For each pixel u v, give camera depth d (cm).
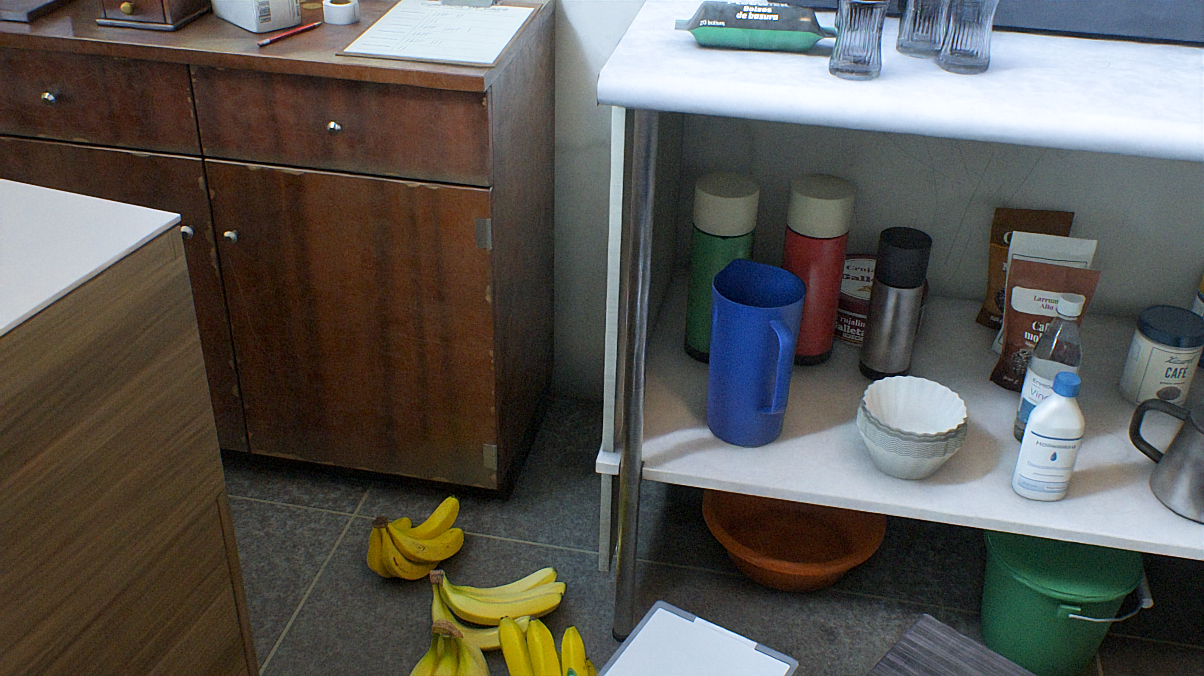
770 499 208.1
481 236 175.6
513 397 202.5
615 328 157.4
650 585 191.7
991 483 164.2
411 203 175.3
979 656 83.2
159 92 174.2
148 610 139.4
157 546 138.6
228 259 187.0
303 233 181.7
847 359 190.9
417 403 194.1
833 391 182.8
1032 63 139.7
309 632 181.0
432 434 196.8
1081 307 161.2
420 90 165.8
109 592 131.8
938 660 82.8
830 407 179.1
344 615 184.2
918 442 158.1
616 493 177.0
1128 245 198.8
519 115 182.6
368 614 184.5
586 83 203.3
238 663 161.2
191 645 149.4
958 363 190.8
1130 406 181.5
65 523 122.8
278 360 195.3
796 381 185.0
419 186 173.6
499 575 192.8
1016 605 171.6
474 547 198.4
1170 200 193.6
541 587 184.0
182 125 176.3
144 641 139.8
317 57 165.6
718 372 165.7
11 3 178.3
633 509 167.7
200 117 175.0
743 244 178.0
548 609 179.2
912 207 203.0
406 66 163.3
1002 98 129.0
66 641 126.6
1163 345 174.9
